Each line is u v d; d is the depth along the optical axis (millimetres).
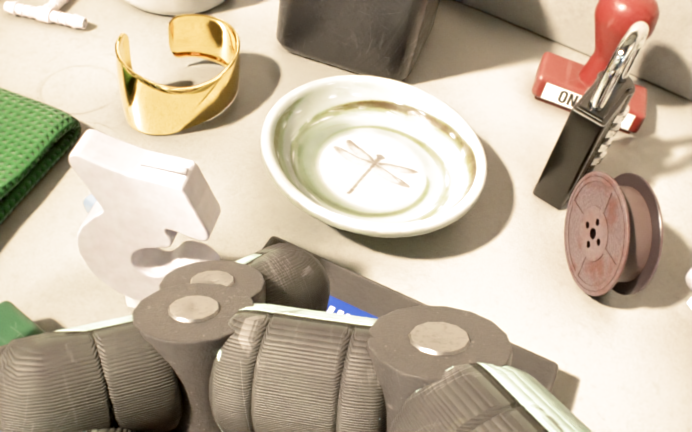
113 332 108
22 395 98
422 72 368
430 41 390
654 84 399
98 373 103
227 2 386
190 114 302
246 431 109
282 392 105
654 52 386
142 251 226
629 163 345
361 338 108
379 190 291
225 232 275
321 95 312
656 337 272
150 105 289
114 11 366
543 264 289
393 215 282
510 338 262
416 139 315
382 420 103
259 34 369
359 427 103
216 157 302
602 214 263
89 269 253
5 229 259
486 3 416
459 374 97
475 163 292
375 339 107
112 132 303
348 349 107
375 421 103
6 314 216
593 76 350
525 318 269
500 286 278
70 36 345
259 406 106
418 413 95
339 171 295
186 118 302
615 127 309
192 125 310
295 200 262
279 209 287
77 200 274
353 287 244
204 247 224
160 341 107
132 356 106
